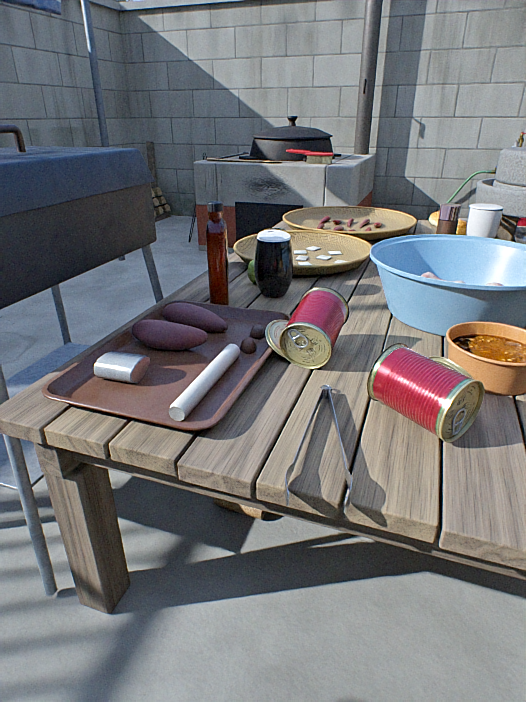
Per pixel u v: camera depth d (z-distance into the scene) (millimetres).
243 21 3387
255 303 1018
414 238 1062
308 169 2677
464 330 772
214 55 3551
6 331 1973
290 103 3516
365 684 747
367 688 741
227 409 613
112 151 929
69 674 761
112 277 2626
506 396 679
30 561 955
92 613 855
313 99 3452
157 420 591
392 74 3220
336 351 810
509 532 459
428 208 3507
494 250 1022
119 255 975
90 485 733
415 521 475
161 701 726
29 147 1039
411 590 894
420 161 3391
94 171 871
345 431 606
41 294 2380
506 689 740
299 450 550
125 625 834
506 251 1004
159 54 3683
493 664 773
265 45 3406
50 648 799
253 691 738
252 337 851
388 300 934
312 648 797
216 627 831
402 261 1047
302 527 1031
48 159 777
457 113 3191
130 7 3577
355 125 3433
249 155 3137
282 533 1016
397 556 963
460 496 502
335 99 3404
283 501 523
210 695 733
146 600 877
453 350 708
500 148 3194
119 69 3752
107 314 2138
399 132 3357
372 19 2991
